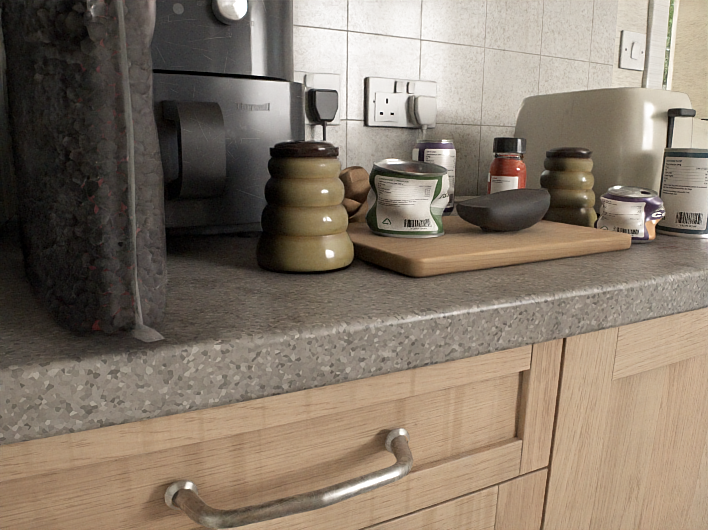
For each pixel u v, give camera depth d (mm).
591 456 523
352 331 324
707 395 616
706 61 2742
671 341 545
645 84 1267
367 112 957
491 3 1033
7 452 289
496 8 1041
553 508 513
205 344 288
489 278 436
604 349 497
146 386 276
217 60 498
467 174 1090
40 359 259
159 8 464
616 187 641
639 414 559
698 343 569
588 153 678
